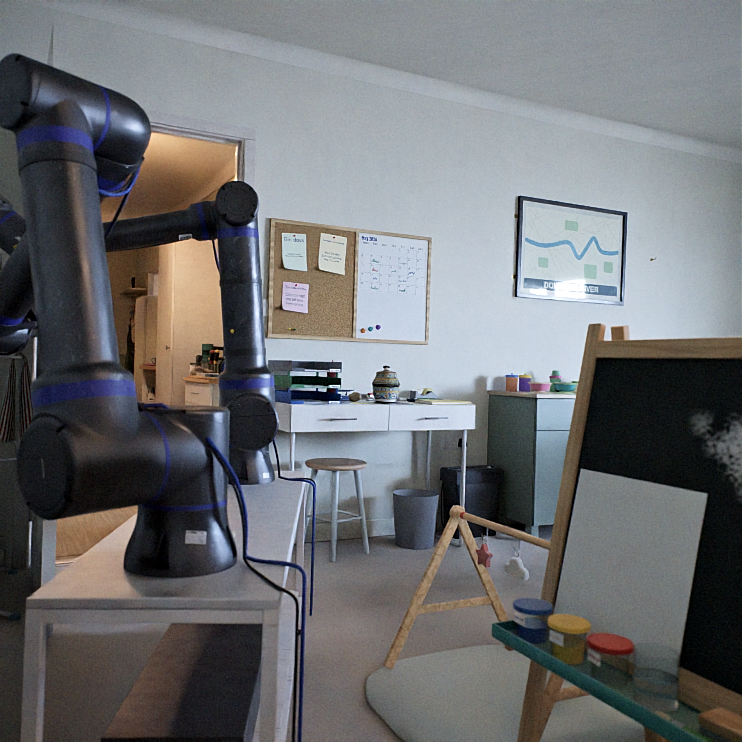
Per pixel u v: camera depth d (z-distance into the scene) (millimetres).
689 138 4882
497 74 3907
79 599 1124
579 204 4551
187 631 1818
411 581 3139
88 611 1126
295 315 3707
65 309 1146
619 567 1276
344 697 2036
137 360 8085
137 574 1251
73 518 4189
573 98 4223
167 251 5949
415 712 1931
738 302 5227
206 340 5883
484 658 2300
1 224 1902
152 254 9065
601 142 4618
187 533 1257
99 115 1258
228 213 2000
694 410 1213
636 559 1248
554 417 3935
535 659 1261
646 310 4828
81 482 1073
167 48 3411
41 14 3174
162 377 6029
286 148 3681
